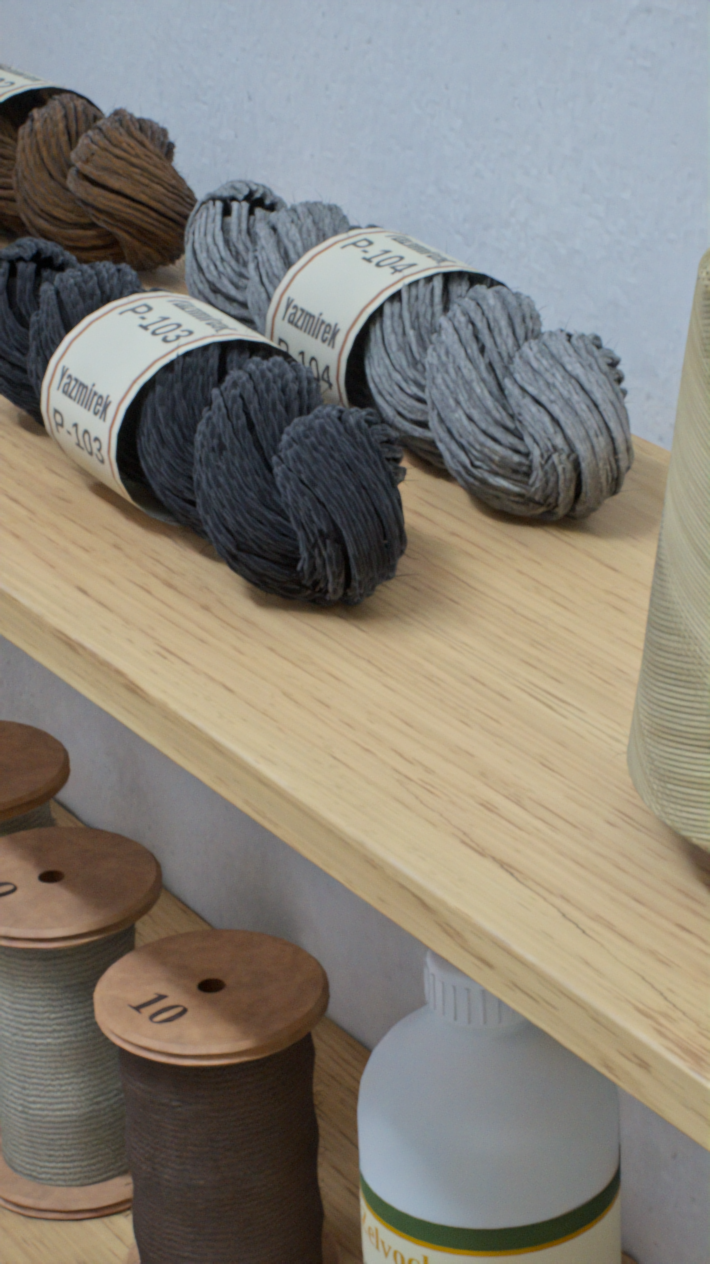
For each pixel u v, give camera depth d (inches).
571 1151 37.66
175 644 34.70
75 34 49.70
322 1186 47.25
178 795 54.22
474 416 36.63
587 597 35.41
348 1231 46.22
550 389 36.10
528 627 34.77
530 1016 28.85
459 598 35.51
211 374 36.39
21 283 39.95
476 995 37.37
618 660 33.96
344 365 38.47
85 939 44.67
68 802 58.27
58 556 36.94
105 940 45.42
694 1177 43.66
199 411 36.18
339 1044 50.71
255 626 35.04
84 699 56.40
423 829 30.78
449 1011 37.63
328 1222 46.43
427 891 29.83
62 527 37.70
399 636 34.68
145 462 36.49
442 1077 37.63
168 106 47.81
